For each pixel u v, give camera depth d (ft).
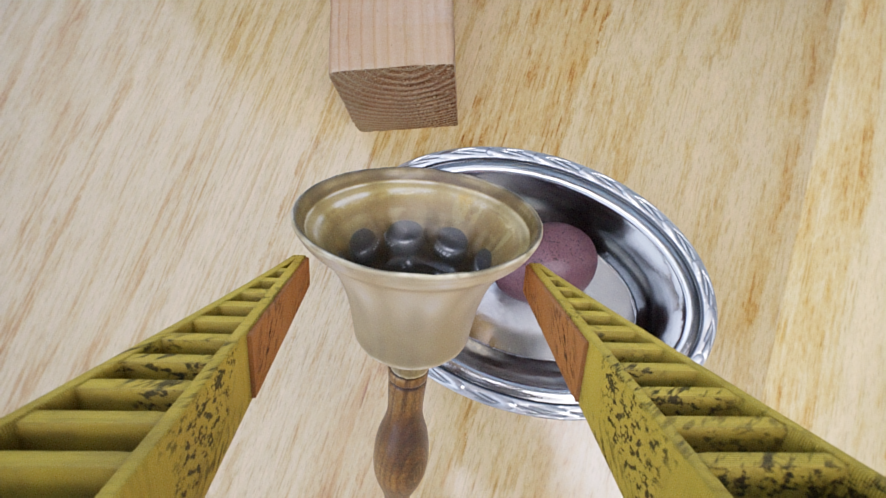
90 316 1.287
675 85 1.321
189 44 1.459
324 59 1.415
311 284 1.266
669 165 1.272
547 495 1.115
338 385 1.203
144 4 1.503
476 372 1.033
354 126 1.360
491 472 1.134
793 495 0.227
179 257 1.308
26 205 1.375
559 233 1.068
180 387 0.254
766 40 1.333
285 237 1.300
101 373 0.263
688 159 1.272
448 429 1.162
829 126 1.266
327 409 1.192
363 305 0.504
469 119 1.341
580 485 1.115
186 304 1.277
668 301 1.107
